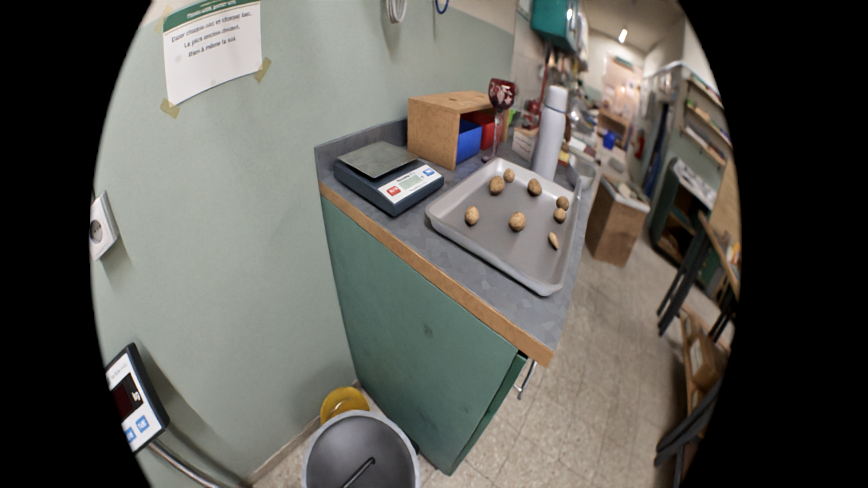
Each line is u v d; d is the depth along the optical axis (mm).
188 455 398
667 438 602
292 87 437
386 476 465
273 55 373
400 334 546
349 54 510
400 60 636
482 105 628
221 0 232
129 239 222
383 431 544
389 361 663
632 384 1009
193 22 208
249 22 300
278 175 491
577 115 1348
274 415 702
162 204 280
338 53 487
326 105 522
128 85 140
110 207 166
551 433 927
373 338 682
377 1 494
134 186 213
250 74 352
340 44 480
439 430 616
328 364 865
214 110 320
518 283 353
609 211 1638
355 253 560
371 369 823
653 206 2238
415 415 698
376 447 515
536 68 1553
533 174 588
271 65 379
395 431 544
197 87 271
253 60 343
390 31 566
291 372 717
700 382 582
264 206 487
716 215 674
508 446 913
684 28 949
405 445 520
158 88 202
